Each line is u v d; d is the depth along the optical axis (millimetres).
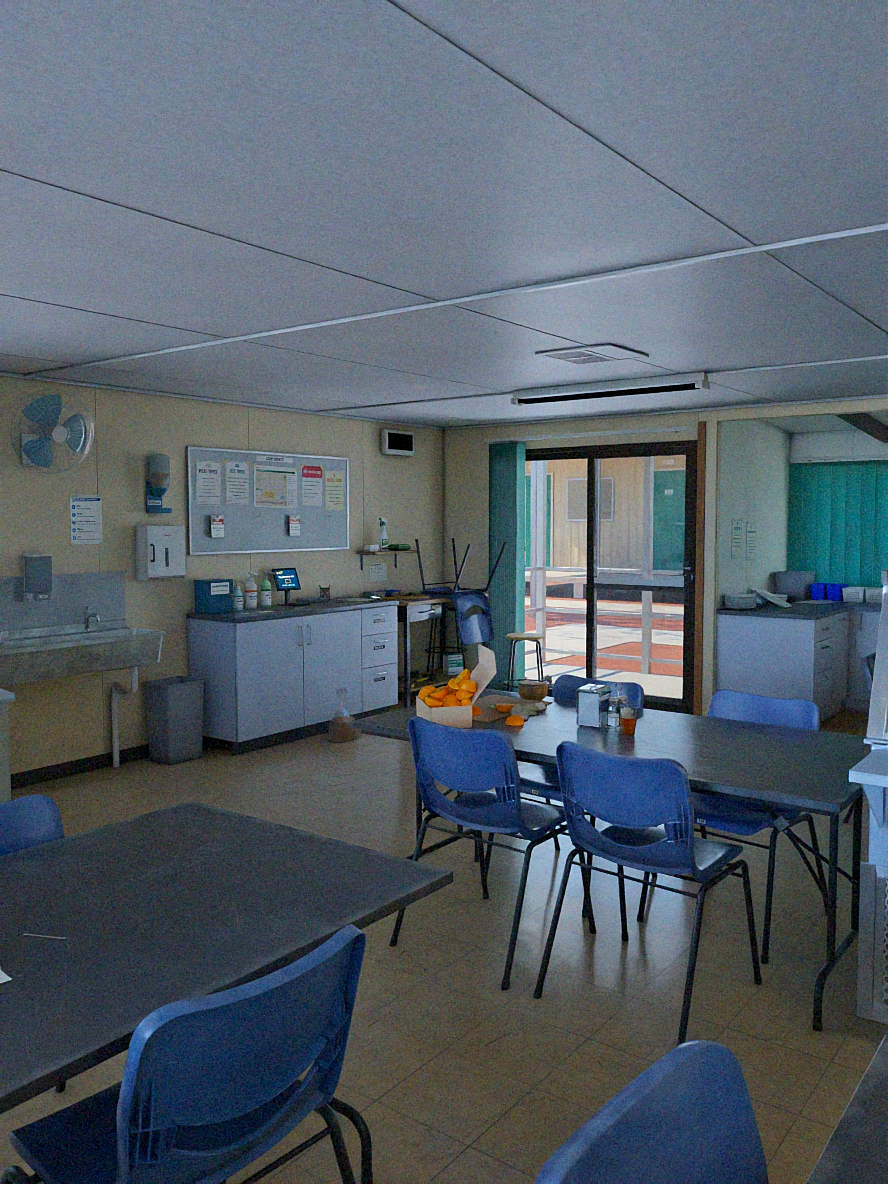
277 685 6327
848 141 2073
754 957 3090
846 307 3690
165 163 2193
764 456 7839
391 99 1862
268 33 1608
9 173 2245
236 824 2432
